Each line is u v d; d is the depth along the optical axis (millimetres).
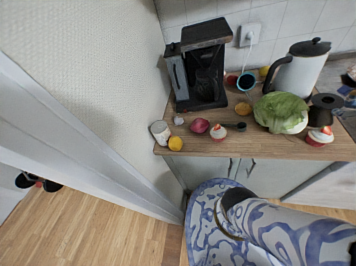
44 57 239
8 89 189
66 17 276
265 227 209
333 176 599
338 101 479
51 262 1248
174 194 979
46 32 243
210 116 689
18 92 199
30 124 211
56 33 258
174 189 980
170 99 849
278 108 456
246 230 260
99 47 354
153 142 656
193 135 639
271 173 714
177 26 735
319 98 504
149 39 625
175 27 740
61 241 1339
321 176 628
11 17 201
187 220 559
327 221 144
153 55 665
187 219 561
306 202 938
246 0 619
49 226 1458
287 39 709
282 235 176
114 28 407
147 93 602
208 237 505
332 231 130
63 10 270
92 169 319
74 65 290
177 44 604
